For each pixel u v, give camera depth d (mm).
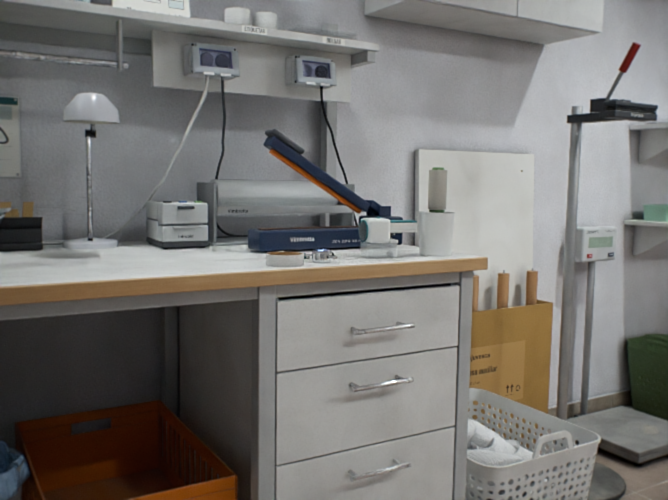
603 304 3180
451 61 2581
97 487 1930
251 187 1987
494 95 2708
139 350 2070
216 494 1516
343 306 1543
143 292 1272
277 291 1460
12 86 1824
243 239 2015
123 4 1792
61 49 1877
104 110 1536
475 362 2593
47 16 1673
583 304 3107
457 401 1750
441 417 1728
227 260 1565
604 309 3187
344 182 2388
